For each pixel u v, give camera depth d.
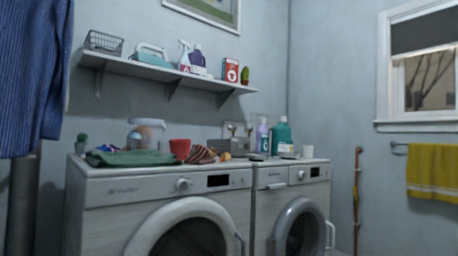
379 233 1.871
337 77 2.214
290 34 2.676
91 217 0.691
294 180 1.285
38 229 1.296
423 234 1.659
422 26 1.747
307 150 1.557
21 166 0.954
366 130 1.989
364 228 1.958
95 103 1.477
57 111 0.887
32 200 0.982
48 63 0.857
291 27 2.671
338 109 2.189
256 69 2.366
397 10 1.850
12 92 0.806
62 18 0.884
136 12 1.641
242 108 2.242
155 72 1.512
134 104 1.624
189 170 0.890
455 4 1.605
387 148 1.861
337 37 2.237
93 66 1.430
